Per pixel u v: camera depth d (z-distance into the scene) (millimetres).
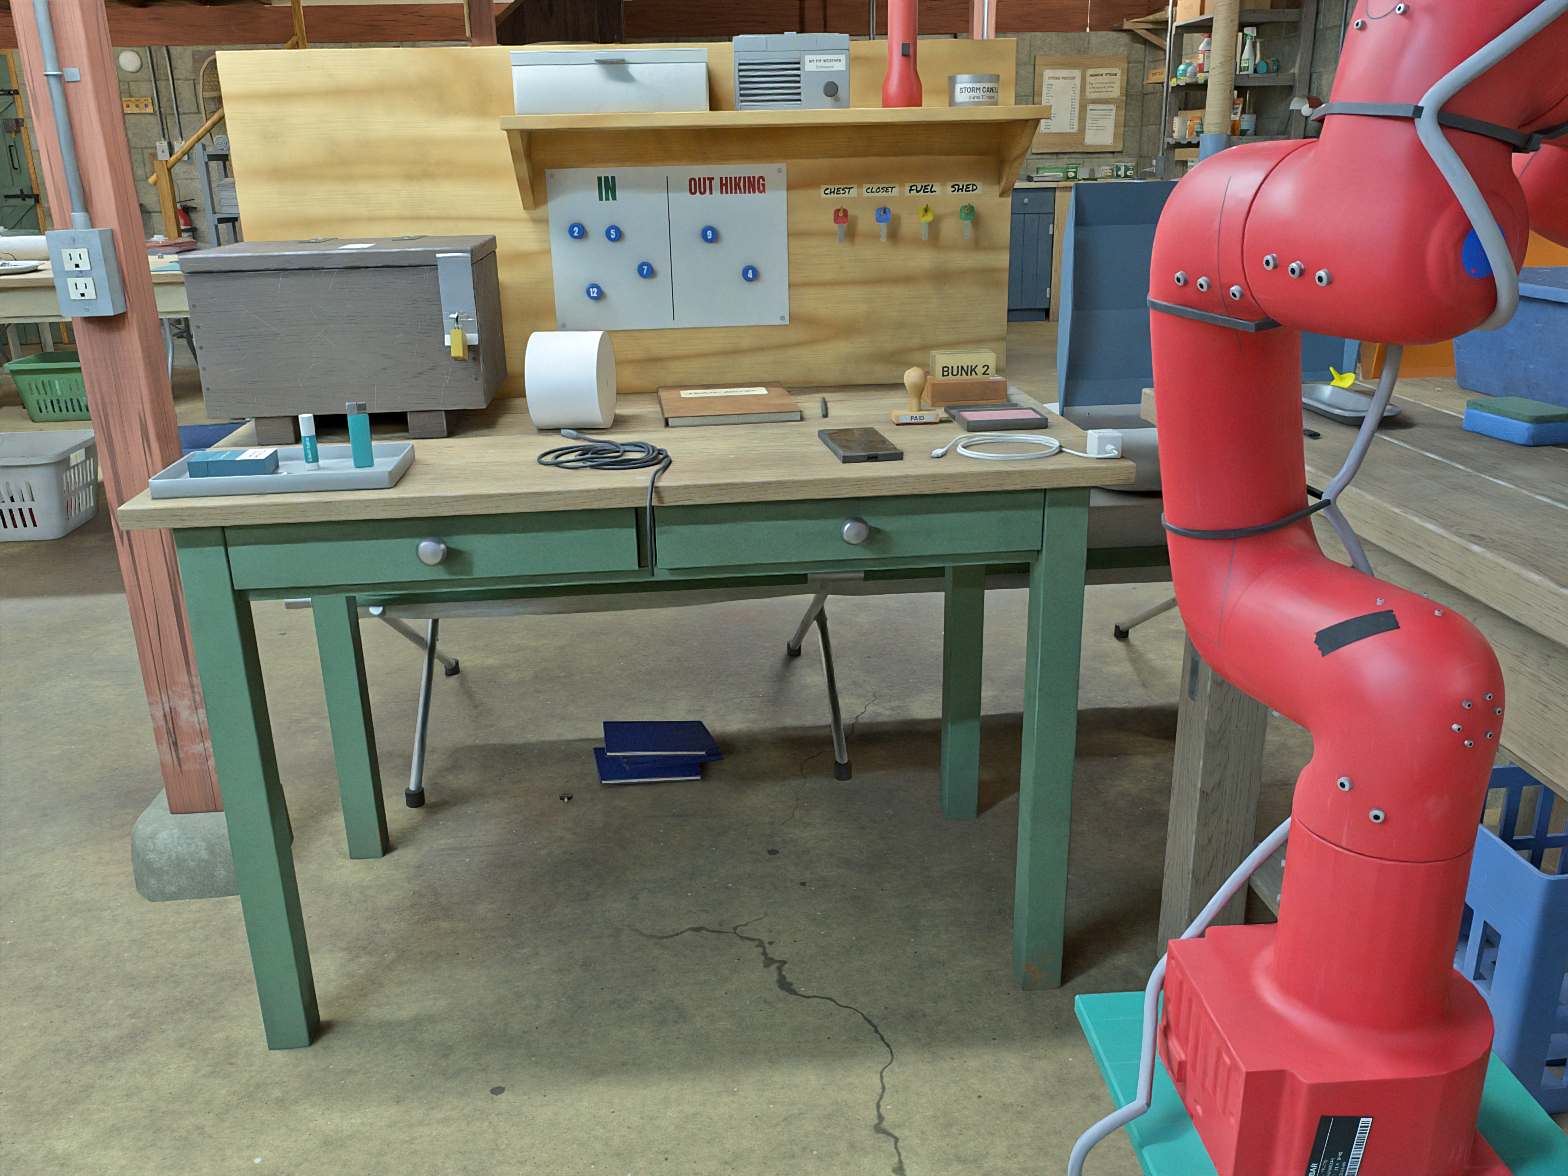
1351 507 1136
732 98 1872
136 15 7923
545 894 2024
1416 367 1911
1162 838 2146
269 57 1795
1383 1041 593
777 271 1956
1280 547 637
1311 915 598
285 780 2417
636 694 2768
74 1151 1513
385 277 1624
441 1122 1548
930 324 2007
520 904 1998
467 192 1879
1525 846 1557
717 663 2927
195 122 8153
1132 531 2303
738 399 1844
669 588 2216
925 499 1520
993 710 2650
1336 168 484
